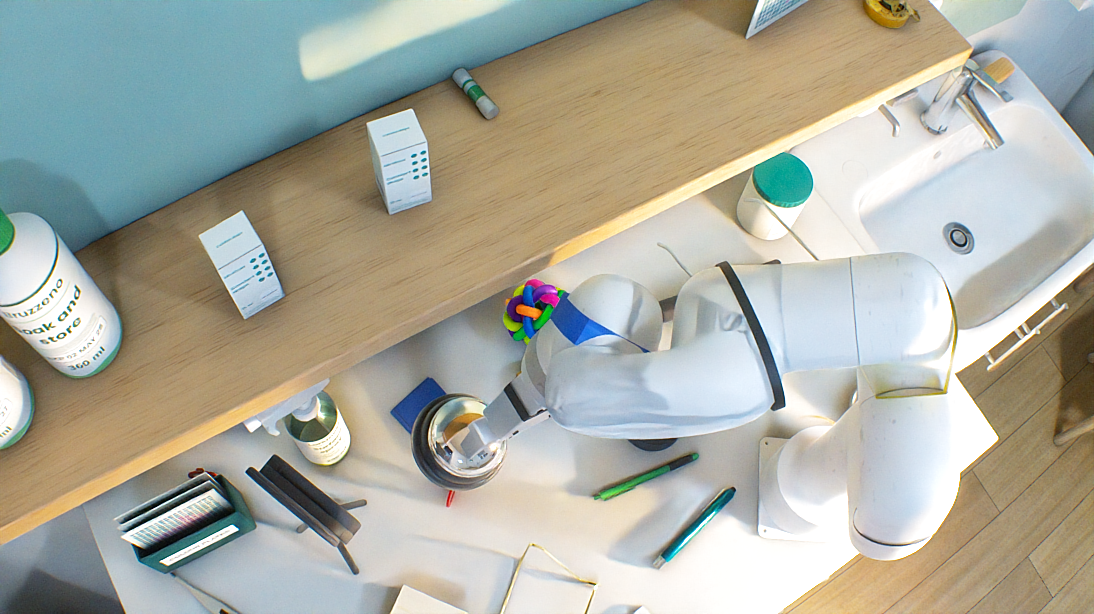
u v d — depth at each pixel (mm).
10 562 1038
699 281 631
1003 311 1280
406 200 669
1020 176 1504
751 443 1081
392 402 1067
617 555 1006
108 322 581
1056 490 1982
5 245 461
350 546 984
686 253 1196
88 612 1379
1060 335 2188
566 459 1054
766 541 1026
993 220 1469
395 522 1002
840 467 875
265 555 968
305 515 764
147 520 857
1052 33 1686
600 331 626
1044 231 1464
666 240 1202
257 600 943
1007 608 1837
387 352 1096
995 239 1451
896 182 1390
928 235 1440
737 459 1071
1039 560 1895
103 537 952
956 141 1413
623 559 1005
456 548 994
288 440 1033
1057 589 1862
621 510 1031
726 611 984
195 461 1009
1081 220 1419
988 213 1475
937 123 1344
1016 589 1860
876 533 673
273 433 883
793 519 984
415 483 1025
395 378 1081
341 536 793
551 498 1031
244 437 1029
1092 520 1949
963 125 1383
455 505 1017
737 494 1050
